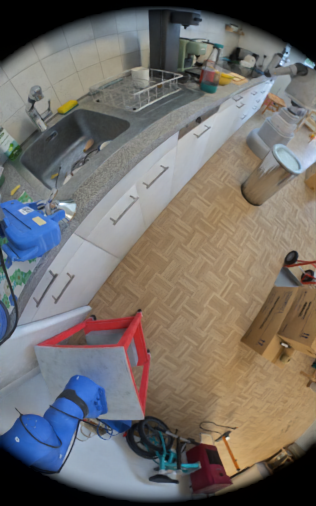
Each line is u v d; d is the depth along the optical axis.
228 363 1.096
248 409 0.974
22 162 0.434
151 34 0.245
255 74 0.626
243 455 0.767
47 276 0.456
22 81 0.207
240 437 0.876
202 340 1.141
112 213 0.597
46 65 0.217
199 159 1.071
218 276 1.229
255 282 1.217
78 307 0.945
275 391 0.998
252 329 1.091
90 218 0.490
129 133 0.413
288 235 1.292
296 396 0.946
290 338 0.675
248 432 0.887
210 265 1.244
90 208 0.398
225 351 1.118
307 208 1.356
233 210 1.328
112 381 0.452
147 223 1.104
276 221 1.316
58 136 0.513
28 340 0.463
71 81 0.372
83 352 0.471
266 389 1.014
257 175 1.050
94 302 1.195
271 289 1.203
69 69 0.306
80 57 0.279
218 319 1.169
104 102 0.472
